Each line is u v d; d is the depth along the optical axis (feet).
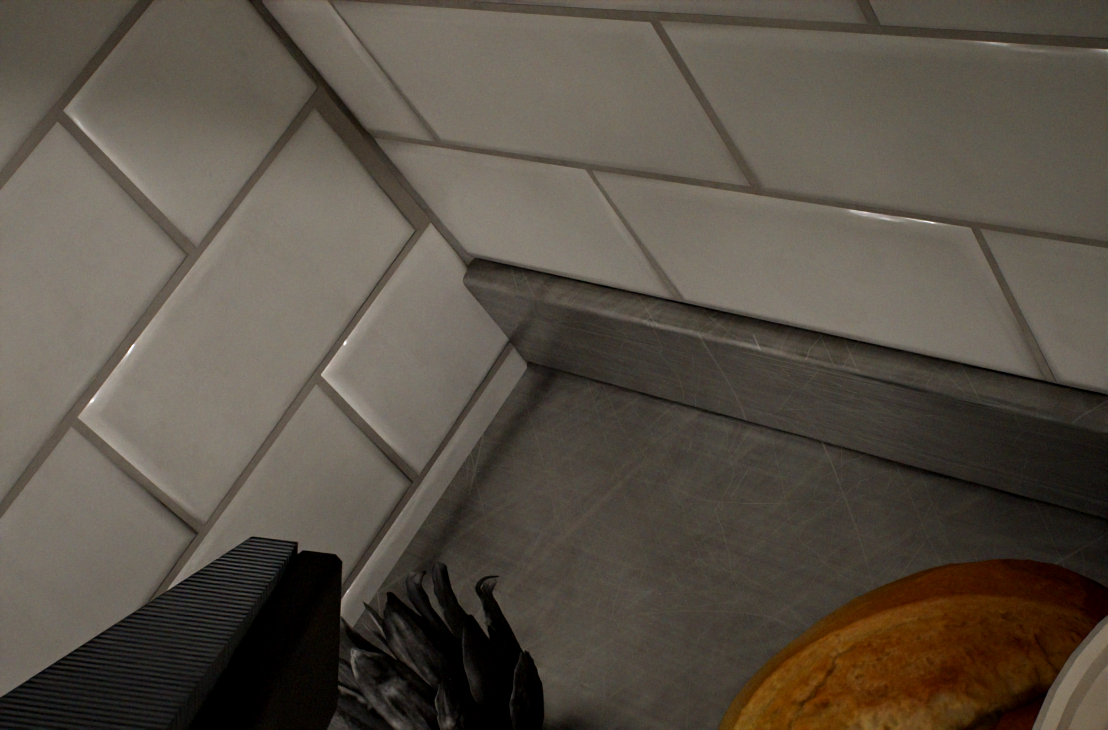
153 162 1.961
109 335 1.970
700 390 2.170
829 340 1.916
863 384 1.881
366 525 2.305
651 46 1.613
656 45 1.607
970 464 1.898
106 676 0.192
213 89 1.997
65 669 0.193
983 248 1.587
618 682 2.035
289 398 2.168
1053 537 1.848
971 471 1.912
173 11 1.939
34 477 1.944
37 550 1.961
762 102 1.579
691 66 1.597
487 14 1.745
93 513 2.003
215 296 2.059
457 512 2.352
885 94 1.458
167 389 2.038
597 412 2.327
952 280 1.655
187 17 1.953
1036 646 1.536
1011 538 1.874
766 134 1.623
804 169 1.637
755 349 1.972
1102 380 1.652
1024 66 1.322
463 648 1.889
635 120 1.750
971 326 1.710
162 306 2.017
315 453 2.218
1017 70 1.331
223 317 2.073
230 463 2.125
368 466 2.286
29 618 1.972
